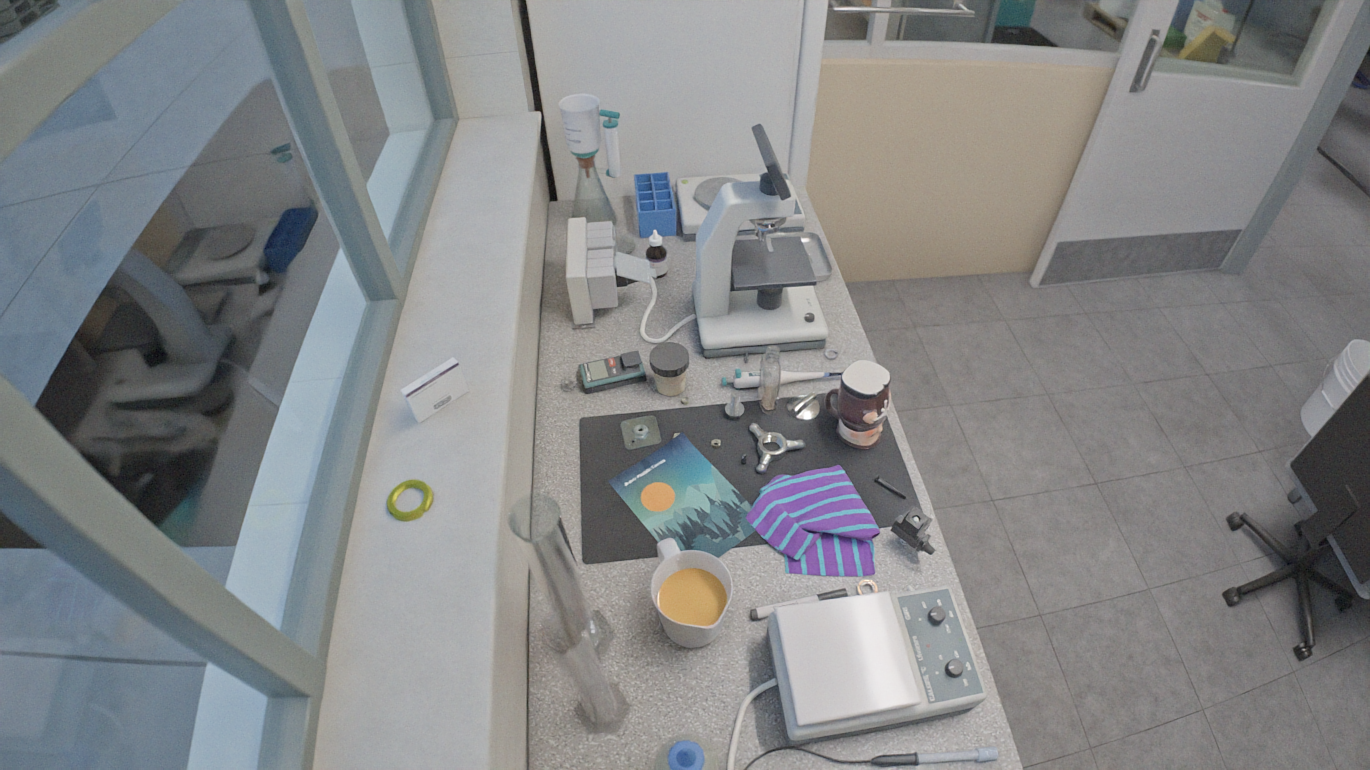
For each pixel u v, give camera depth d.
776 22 1.331
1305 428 2.260
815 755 0.776
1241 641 1.707
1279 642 1.691
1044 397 2.360
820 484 1.024
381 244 0.858
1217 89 2.114
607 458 1.070
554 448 1.084
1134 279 2.840
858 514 0.979
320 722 0.551
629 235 1.468
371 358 0.833
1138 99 2.107
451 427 0.789
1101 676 1.673
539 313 1.296
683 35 1.328
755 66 1.400
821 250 1.433
